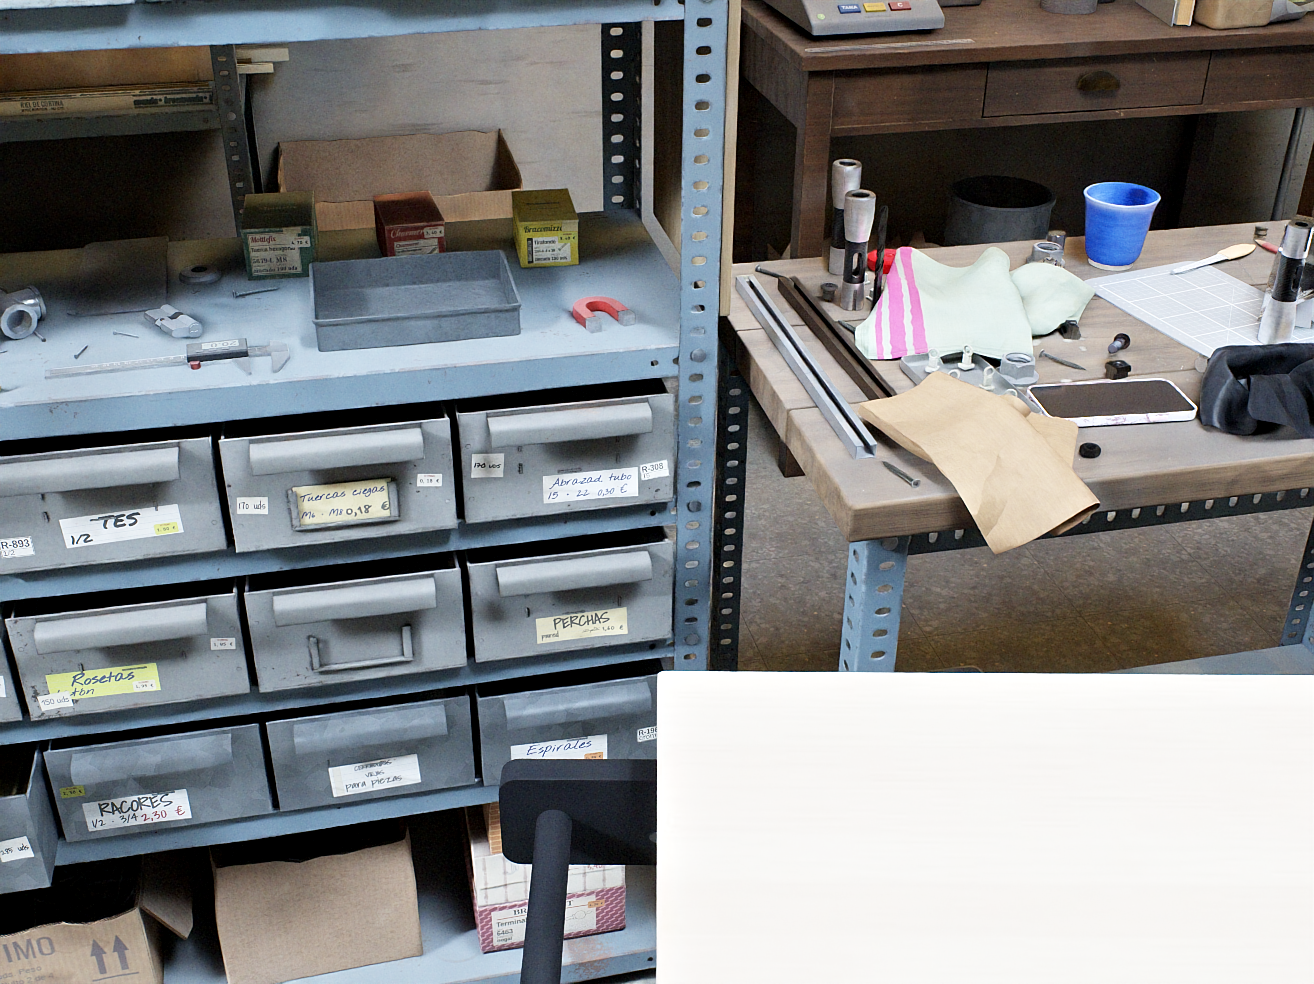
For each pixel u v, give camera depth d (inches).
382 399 55.98
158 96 101.78
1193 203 138.30
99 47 47.55
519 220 63.21
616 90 67.88
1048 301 61.70
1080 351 59.64
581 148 125.18
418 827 81.90
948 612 105.13
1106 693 39.62
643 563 60.76
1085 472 51.09
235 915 69.71
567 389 67.22
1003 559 111.14
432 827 81.91
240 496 55.87
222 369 55.43
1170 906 33.05
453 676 63.21
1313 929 32.49
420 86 119.62
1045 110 110.27
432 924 75.82
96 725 60.47
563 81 121.98
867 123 107.65
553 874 38.50
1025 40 107.32
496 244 66.69
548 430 56.56
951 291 63.84
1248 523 115.83
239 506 56.04
